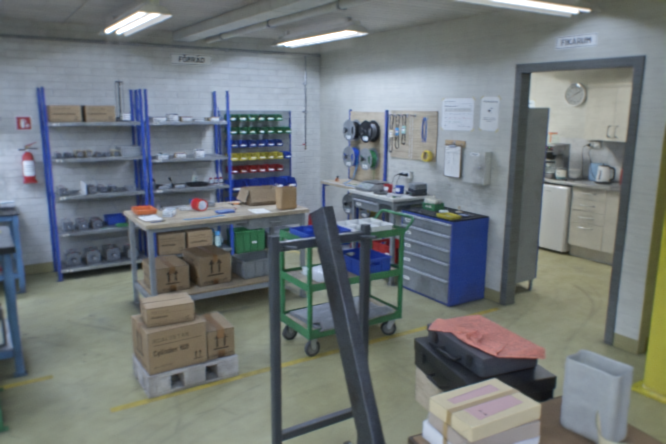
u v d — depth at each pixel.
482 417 1.811
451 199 5.692
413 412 3.386
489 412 1.841
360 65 6.764
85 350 4.209
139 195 6.565
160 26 6.042
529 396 2.315
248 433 3.156
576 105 7.284
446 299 5.200
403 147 6.223
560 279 6.041
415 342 2.709
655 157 3.944
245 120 6.926
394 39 6.185
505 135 5.033
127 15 4.531
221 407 3.427
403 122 6.179
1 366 3.942
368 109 6.719
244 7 4.767
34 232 6.042
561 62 4.474
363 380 2.309
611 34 4.120
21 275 5.446
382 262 4.345
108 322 4.754
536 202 5.458
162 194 6.707
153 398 3.525
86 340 4.387
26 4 4.773
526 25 4.729
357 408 2.339
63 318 4.836
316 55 7.408
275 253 2.403
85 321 4.772
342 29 5.237
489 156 5.171
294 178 7.405
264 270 5.347
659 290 3.515
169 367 3.575
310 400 3.516
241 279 5.242
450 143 5.598
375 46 6.481
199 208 5.058
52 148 5.994
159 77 6.455
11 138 5.777
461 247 5.138
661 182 3.972
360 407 2.319
